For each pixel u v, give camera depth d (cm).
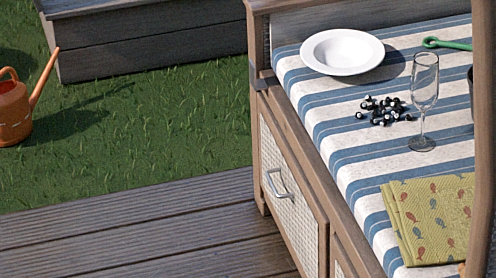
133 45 395.6
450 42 310.9
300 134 297.4
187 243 335.8
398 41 315.4
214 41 402.8
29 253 334.6
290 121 301.7
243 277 324.7
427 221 257.7
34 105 379.7
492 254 210.3
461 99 294.8
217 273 326.5
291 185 302.7
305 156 290.9
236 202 349.1
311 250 295.4
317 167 287.3
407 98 295.8
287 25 314.3
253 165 341.9
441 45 311.6
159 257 332.4
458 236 253.8
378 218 262.0
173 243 336.0
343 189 274.5
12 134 370.8
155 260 330.9
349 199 271.5
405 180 268.0
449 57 309.0
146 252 333.5
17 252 335.2
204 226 341.3
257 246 334.1
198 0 393.2
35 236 340.0
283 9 309.0
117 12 387.9
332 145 282.6
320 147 286.4
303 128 299.3
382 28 322.5
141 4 386.3
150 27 393.8
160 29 395.1
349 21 318.6
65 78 395.4
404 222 257.2
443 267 249.7
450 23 321.4
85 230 341.3
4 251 335.5
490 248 209.5
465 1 324.9
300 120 301.9
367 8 318.0
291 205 306.4
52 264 330.9
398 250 254.0
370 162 277.0
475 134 197.2
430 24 321.3
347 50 309.7
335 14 316.4
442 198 263.4
